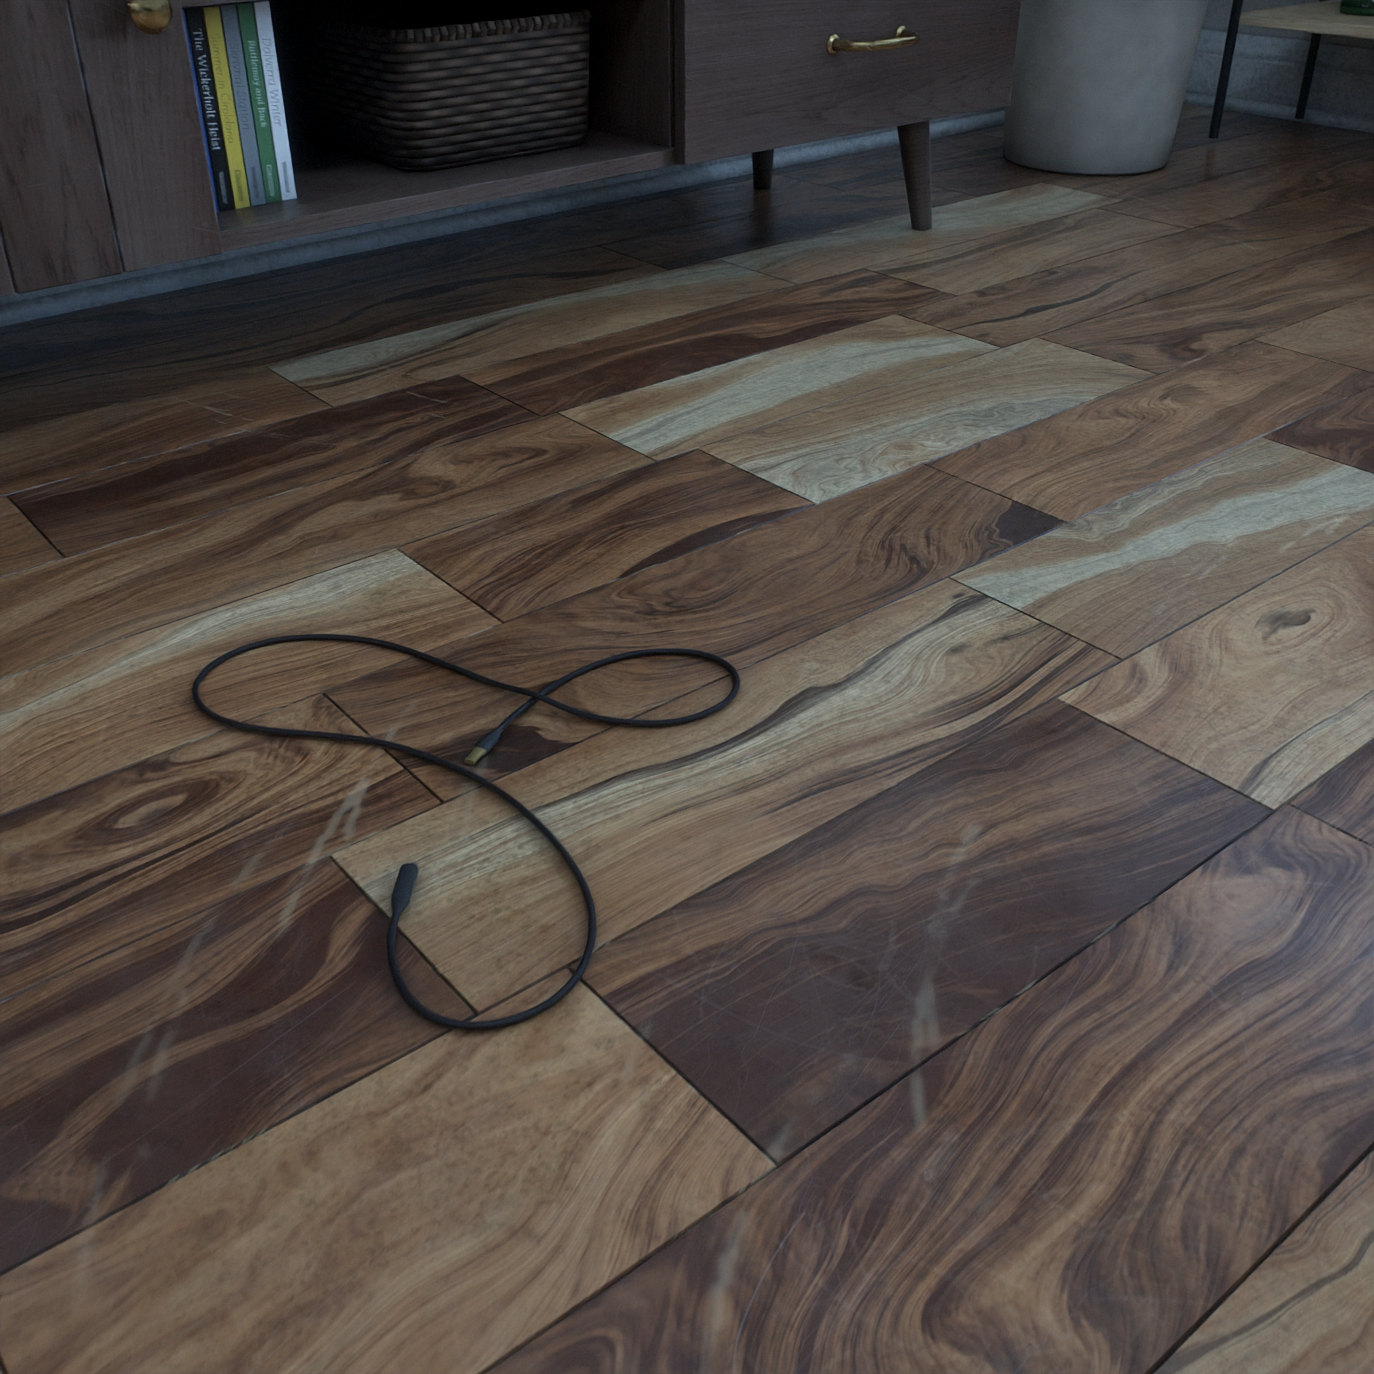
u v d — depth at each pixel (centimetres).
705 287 161.4
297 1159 57.0
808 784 78.7
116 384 136.7
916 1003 64.1
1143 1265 52.3
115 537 107.2
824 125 157.0
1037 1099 59.2
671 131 146.8
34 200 108.5
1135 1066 60.6
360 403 131.0
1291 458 117.0
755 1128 58.1
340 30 138.3
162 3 105.5
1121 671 88.4
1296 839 73.8
